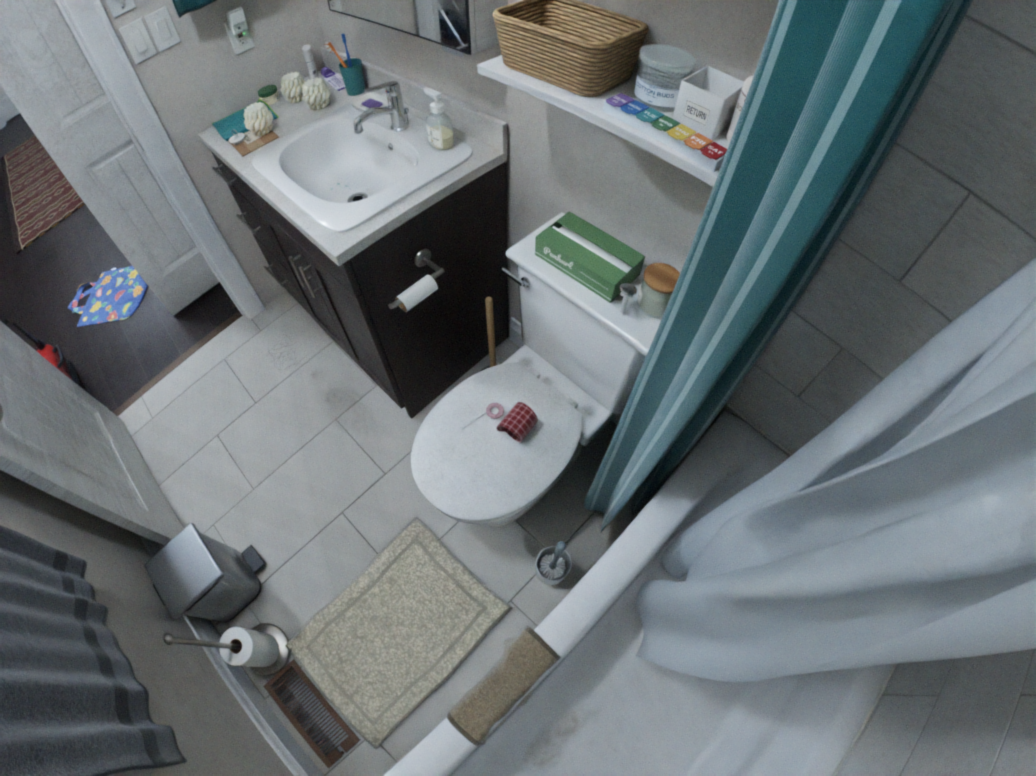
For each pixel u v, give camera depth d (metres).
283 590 1.469
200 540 1.260
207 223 1.582
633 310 1.076
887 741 0.739
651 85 0.708
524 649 0.958
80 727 0.531
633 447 1.071
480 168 1.197
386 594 1.468
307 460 1.703
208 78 1.258
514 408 1.241
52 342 1.979
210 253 1.670
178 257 1.874
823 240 0.551
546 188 1.240
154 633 1.062
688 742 1.163
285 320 2.021
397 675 1.343
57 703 0.521
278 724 1.229
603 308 1.078
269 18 1.268
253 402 1.819
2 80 0.956
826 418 1.020
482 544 1.566
